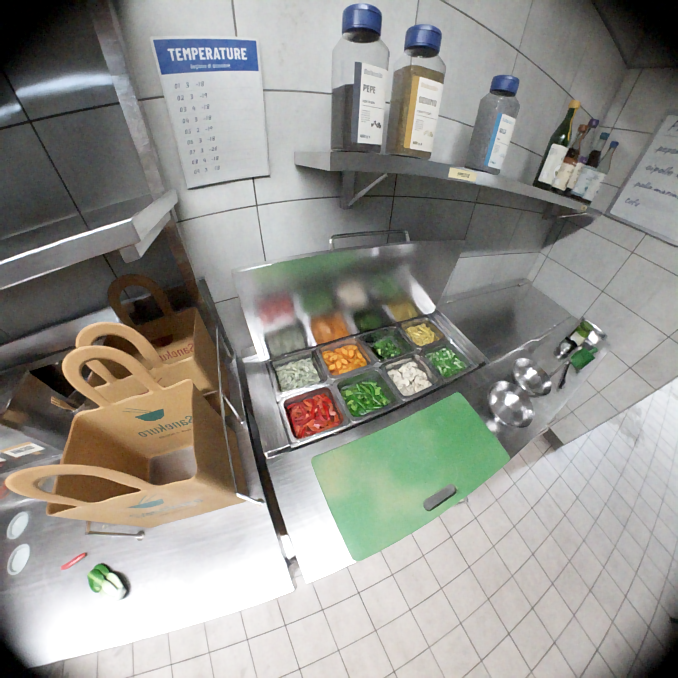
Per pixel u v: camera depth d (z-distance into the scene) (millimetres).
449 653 626
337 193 541
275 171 443
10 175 203
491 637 651
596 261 877
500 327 905
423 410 631
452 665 590
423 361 807
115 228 179
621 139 581
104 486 298
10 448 323
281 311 623
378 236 687
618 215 709
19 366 373
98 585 256
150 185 311
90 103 209
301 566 368
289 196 499
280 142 401
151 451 462
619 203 687
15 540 265
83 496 247
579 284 999
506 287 1174
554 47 365
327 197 540
